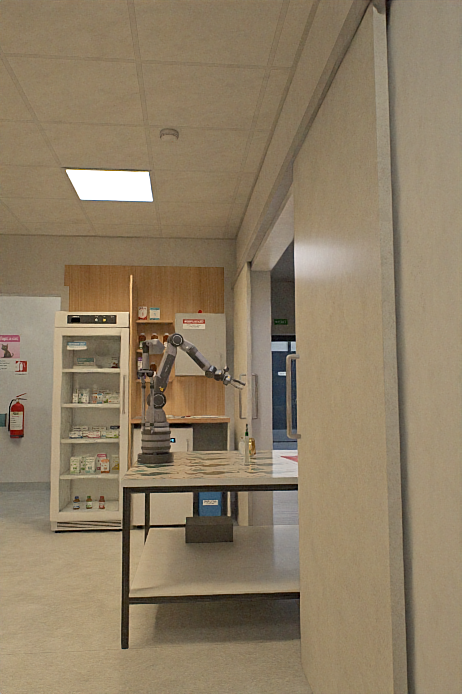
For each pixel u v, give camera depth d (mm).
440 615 1111
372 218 1375
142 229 4985
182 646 2375
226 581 2530
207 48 2395
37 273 5099
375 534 1348
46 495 6039
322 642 1850
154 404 3031
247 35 2310
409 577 1262
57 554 3773
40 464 6341
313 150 1994
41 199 4214
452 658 1061
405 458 1286
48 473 6340
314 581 1963
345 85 1605
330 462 1757
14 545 4009
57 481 4357
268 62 2498
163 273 5204
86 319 4493
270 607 2807
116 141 3263
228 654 2299
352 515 1530
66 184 3919
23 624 2614
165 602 2379
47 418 6394
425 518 1180
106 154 3437
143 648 2358
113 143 3289
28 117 2977
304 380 2131
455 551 1051
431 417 1153
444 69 1100
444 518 1095
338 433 1668
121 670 2170
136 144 3304
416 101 1231
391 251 1324
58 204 4325
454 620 1054
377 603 1333
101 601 2902
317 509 1923
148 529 3529
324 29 2029
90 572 3383
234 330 4962
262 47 2391
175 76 2604
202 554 2963
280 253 3693
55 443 4381
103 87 2693
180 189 4026
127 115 2962
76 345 4471
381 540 1308
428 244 1169
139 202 4291
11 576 3316
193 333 4912
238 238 5097
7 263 5082
